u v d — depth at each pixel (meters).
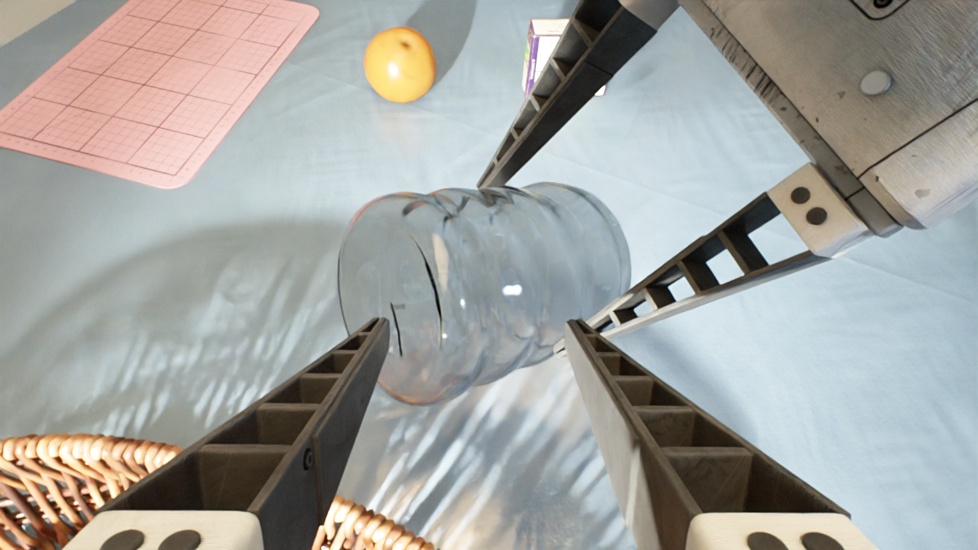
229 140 0.497
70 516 0.272
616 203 0.473
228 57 0.560
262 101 0.528
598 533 0.328
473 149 0.503
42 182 0.461
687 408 0.099
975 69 0.106
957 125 0.108
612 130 0.525
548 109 0.201
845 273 0.441
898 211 0.117
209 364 0.377
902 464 0.358
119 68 0.544
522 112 0.212
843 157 0.123
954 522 0.339
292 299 0.408
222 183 0.468
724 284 0.149
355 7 0.622
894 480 0.352
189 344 0.385
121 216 0.445
